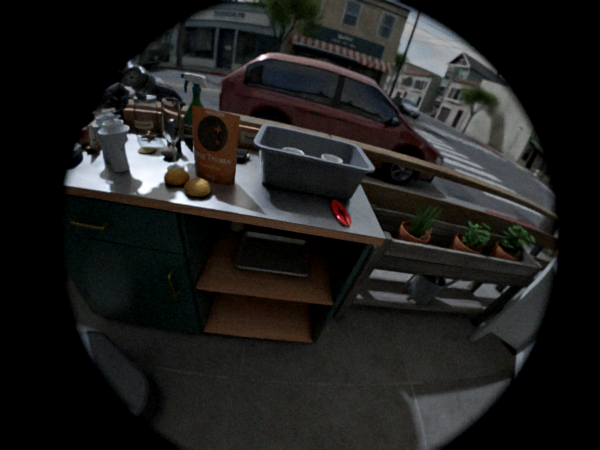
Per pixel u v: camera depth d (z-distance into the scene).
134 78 0.493
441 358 1.318
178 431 0.758
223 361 1.042
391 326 1.436
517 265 1.129
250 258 0.992
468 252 1.132
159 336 1.043
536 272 1.187
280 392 0.996
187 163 0.733
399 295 1.452
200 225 0.781
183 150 0.805
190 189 0.578
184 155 0.775
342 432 0.912
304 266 1.030
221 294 1.229
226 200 0.618
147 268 0.725
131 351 0.944
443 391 1.147
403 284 1.543
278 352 1.145
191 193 0.581
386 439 0.912
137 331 1.026
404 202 1.280
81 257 0.686
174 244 0.656
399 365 1.232
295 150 0.803
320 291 0.952
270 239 1.118
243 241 1.048
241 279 0.903
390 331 1.404
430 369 1.246
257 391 0.976
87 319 0.967
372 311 1.498
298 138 0.858
